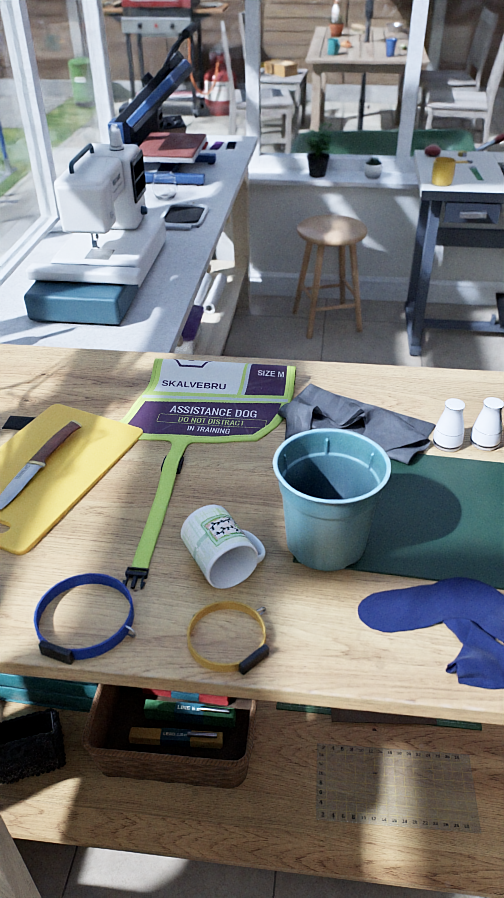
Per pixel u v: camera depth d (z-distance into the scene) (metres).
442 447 1.274
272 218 3.519
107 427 1.335
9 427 1.345
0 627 0.986
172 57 2.555
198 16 6.081
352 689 0.906
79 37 6.887
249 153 3.025
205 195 2.626
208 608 0.995
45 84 7.217
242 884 1.553
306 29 6.654
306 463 1.081
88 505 1.178
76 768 1.500
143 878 1.564
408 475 1.224
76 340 1.802
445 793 1.450
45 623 0.991
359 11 6.517
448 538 1.106
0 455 1.269
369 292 3.682
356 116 6.575
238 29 6.720
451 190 2.763
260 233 3.573
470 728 1.560
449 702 0.891
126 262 1.968
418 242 3.328
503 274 3.555
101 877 1.566
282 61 5.960
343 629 0.979
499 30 6.478
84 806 1.439
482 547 1.091
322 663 0.937
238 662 0.921
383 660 0.939
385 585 1.039
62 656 0.929
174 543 1.109
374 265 3.606
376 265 3.605
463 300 3.648
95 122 6.487
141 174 2.117
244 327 3.488
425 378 1.469
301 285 3.451
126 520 1.149
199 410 1.381
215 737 1.509
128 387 1.452
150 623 0.989
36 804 1.443
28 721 1.517
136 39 6.876
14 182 5.206
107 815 1.424
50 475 1.226
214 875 1.567
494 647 0.942
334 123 6.392
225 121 6.476
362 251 3.568
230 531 1.015
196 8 6.095
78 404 1.406
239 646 0.958
